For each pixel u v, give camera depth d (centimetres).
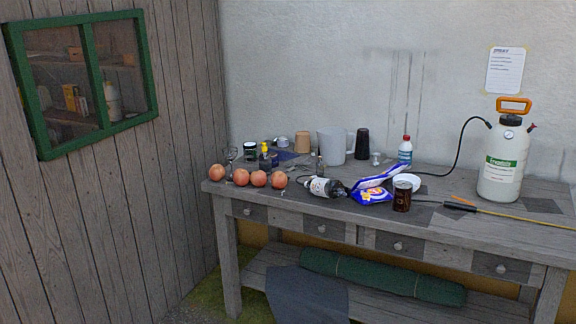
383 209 178.1
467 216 171.2
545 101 189.7
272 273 242.5
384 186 197.7
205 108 246.0
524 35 183.8
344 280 234.1
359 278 225.1
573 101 184.9
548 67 184.3
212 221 270.5
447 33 197.1
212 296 258.9
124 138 194.7
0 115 143.4
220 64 252.5
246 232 301.8
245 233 302.6
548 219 167.0
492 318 205.9
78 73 309.5
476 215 171.5
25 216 157.0
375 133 231.3
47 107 310.3
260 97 254.8
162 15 204.1
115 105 269.3
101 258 193.1
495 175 176.0
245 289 264.1
